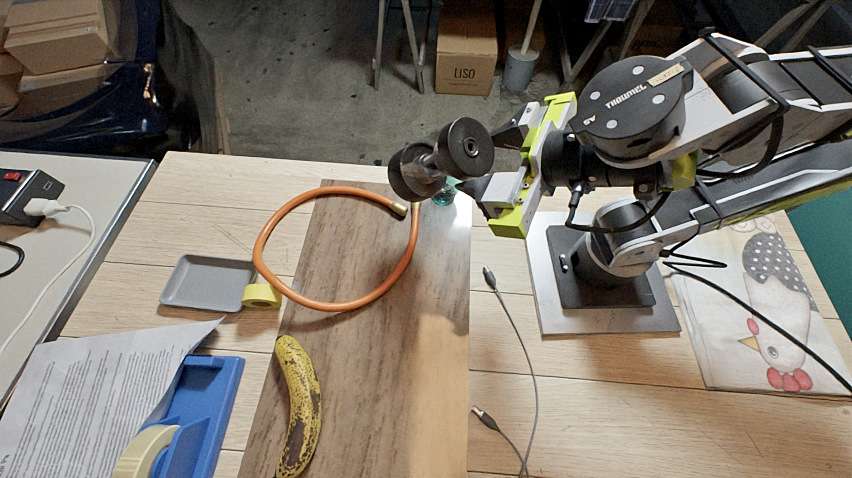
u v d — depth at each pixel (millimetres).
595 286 514
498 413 457
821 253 608
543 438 444
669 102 205
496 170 1607
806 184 334
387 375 474
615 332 503
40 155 690
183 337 495
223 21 2137
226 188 624
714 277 551
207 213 598
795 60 252
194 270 542
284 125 1717
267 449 429
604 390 474
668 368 490
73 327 499
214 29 2095
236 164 652
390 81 1897
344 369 477
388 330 504
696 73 236
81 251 585
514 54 1749
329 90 1850
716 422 458
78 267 576
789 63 250
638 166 247
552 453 436
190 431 388
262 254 562
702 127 224
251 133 1686
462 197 623
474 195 368
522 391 471
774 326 505
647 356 497
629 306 512
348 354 486
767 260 552
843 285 572
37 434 434
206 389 440
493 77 1932
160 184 626
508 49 1907
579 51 2067
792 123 221
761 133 225
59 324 539
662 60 215
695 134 219
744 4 2368
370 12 2221
